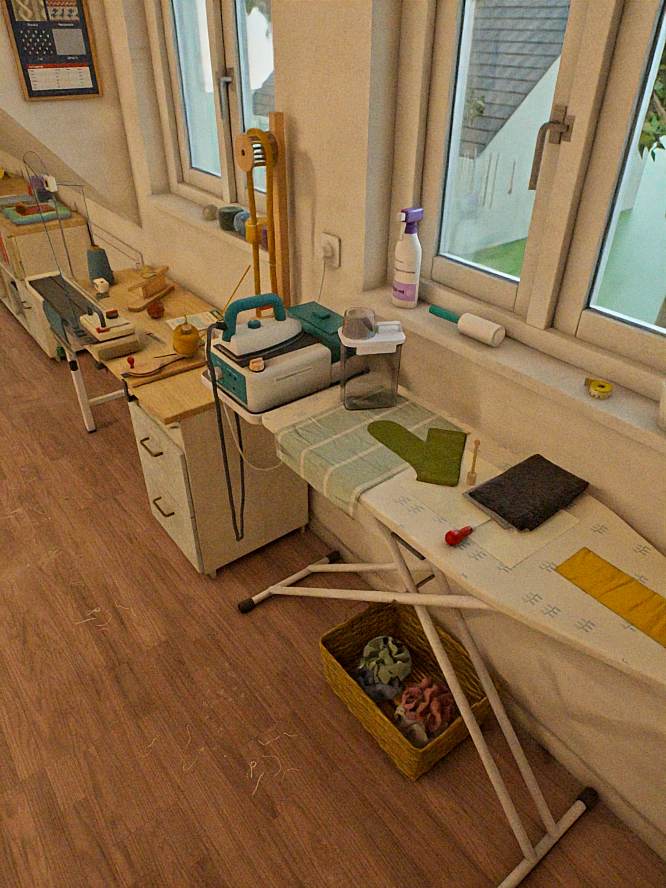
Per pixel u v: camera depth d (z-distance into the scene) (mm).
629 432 1148
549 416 1322
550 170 1249
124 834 1542
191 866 1484
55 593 2184
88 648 1994
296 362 1547
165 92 2366
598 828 1560
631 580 1059
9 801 1604
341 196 1617
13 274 3616
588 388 1248
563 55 1148
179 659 1963
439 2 1317
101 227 3264
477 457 1353
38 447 2922
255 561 2319
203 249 2380
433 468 1305
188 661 1957
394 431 1427
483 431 1499
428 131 1461
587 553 1111
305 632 2052
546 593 1035
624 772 1521
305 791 1630
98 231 3290
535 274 1326
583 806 1575
